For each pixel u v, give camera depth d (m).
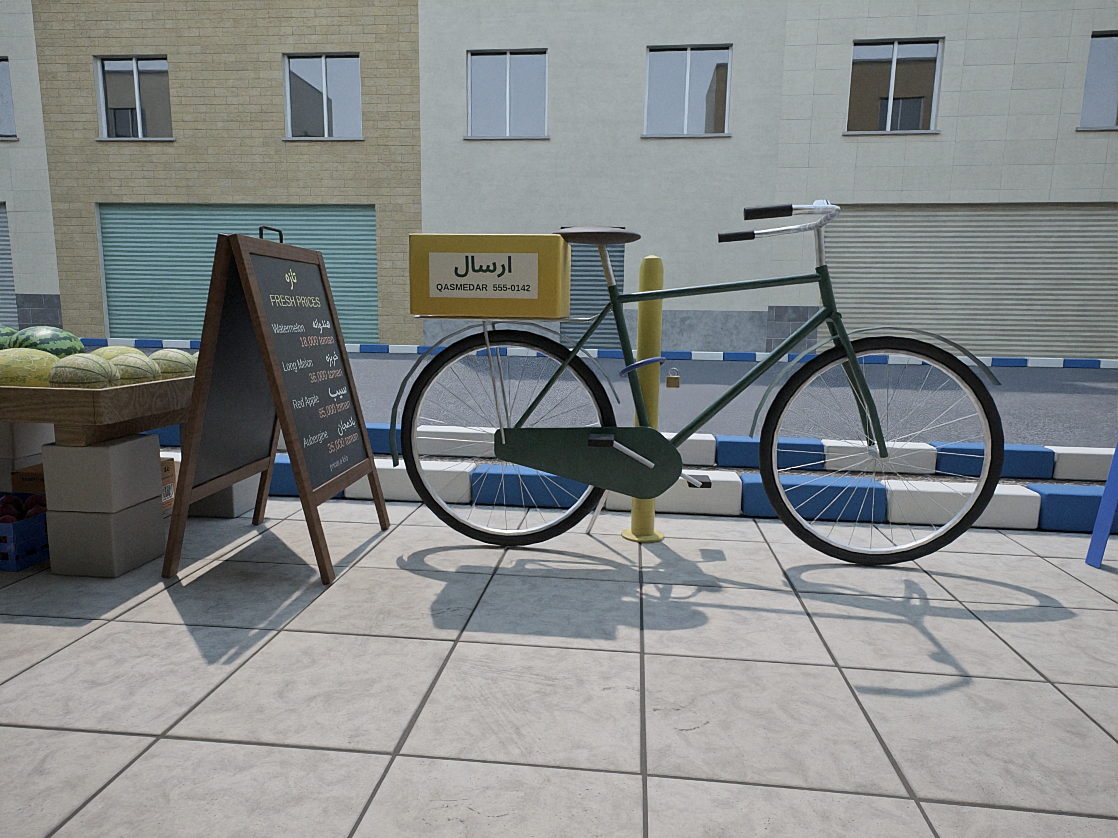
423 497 2.197
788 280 1.992
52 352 2.341
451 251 1.935
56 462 1.875
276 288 1.923
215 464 2.009
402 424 2.173
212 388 1.890
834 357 2.007
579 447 2.081
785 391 2.035
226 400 1.978
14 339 2.309
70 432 1.848
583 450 2.081
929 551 2.055
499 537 2.193
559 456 2.092
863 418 2.077
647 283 2.178
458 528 2.198
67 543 1.908
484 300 1.944
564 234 1.987
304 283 2.108
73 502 1.887
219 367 1.898
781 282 1.995
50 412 1.813
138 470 1.967
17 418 1.825
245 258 1.775
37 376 1.994
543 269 1.915
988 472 2.018
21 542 1.959
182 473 1.859
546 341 2.088
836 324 1.962
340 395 2.204
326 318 2.217
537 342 2.090
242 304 1.932
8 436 2.505
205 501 2.460
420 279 1.955
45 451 1.873
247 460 2.198
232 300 1.877
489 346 2.058
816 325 2.001
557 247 1.903
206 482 1.977
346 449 2.166
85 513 1.890
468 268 1.936
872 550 2.083
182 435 2.432
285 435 1.823
